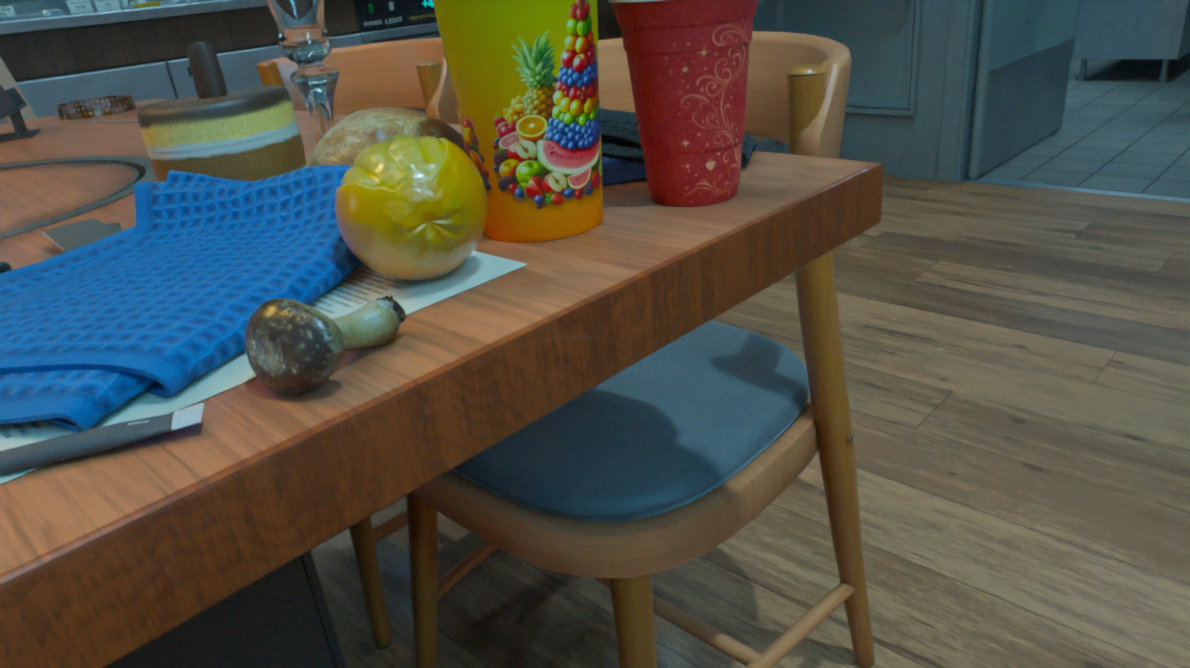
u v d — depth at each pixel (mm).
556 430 790
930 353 1840
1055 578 1174
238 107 449
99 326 302
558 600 1228
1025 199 2807
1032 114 3361
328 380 287
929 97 3034
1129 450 1438
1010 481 1389
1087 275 2161
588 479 714
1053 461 1429
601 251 389
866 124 3243
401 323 330
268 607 725
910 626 1118
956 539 1269
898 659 1068
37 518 224
